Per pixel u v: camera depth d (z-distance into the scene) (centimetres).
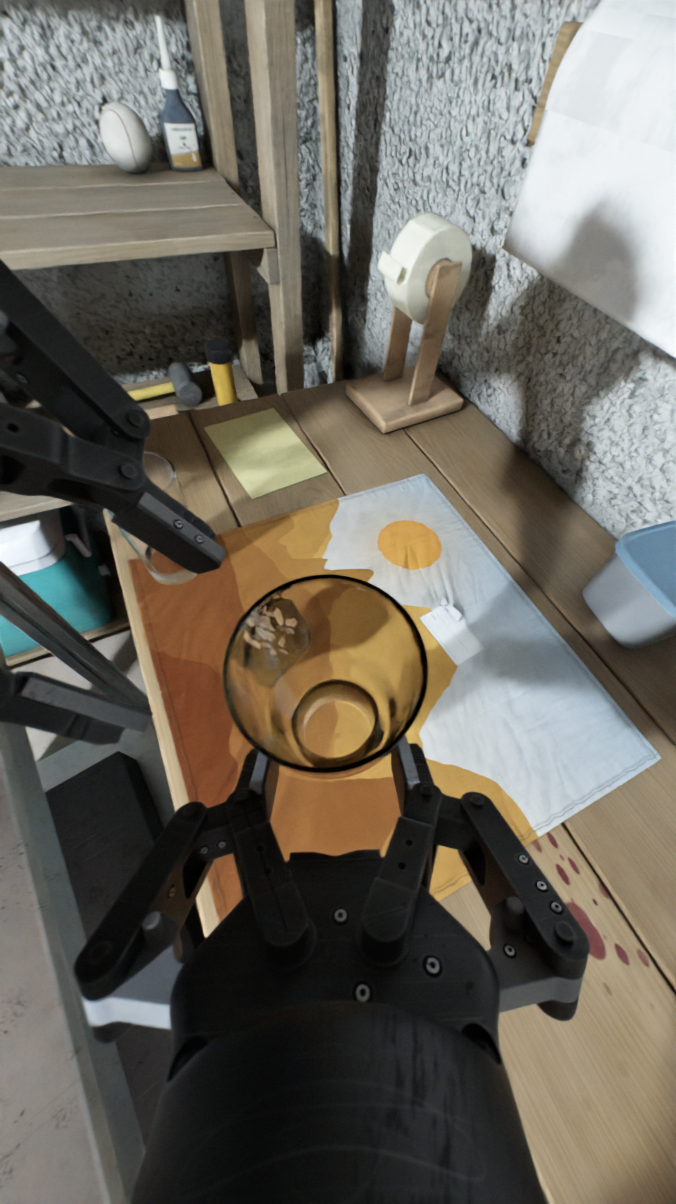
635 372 43.2
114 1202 20.8
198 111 71.4
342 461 55.9
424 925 11.2
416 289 48.1
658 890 31.5
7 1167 20.8
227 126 68.5
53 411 13.5
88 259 52.9
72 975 26.4
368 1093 6.4
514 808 33.8
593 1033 27.0
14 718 10.7
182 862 13.4
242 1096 6.5
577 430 51.3
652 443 44.2
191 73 68.0
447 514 51.6
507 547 49.5
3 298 11.0
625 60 27.2
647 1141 24.7
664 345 30.0
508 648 41.9
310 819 32.4
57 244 51.5
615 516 50.9
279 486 52.3
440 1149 6.0
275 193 55.7
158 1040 62.3
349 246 82.6
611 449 48.4
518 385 57.2
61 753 93.1
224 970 10.2
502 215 50.9
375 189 69.9
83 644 68.6
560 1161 24.0
